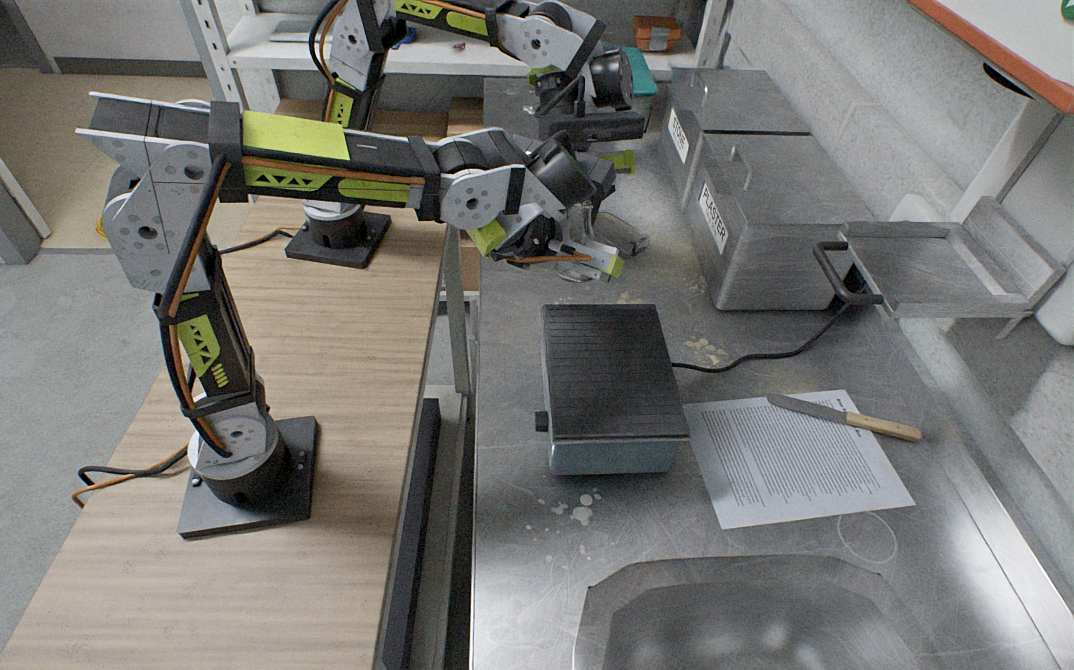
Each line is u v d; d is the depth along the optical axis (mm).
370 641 612
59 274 2170
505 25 677
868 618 642
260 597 635
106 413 1776
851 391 835
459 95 1837
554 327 739
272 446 670
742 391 823
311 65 1447
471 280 2026
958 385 754
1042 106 540
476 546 650
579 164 608
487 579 626
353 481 735
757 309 932
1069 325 517
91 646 594
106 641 598
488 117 1325
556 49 674
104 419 1761
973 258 582
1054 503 624
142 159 400
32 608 615
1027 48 368
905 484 736
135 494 707
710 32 1449
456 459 1582
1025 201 558
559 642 588
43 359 1900
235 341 550
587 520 678
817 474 737
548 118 659
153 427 771
